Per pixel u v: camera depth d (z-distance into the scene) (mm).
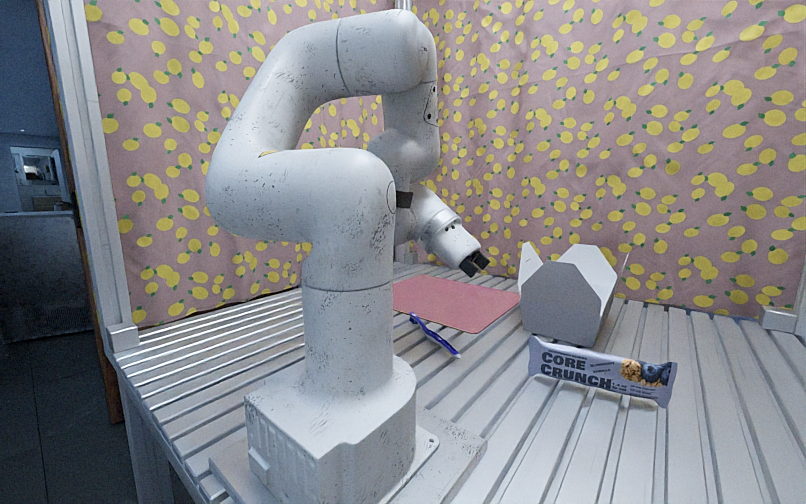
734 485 293
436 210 501
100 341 1342
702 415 400
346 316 253
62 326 2294
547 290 563
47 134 7583
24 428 1408
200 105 668
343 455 231
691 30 664
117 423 1435
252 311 719
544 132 853
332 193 237
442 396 432
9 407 1544
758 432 356
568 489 289
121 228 595
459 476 288
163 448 422
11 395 1634
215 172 272
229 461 304
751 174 636
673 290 740
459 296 801
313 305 259
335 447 226
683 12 664
